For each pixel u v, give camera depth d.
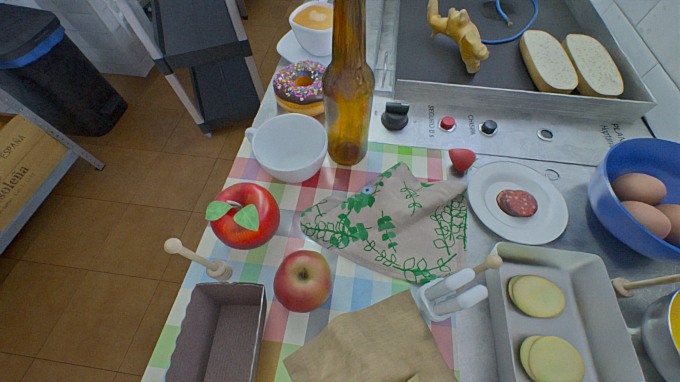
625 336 0.237
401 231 0.325
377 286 0.297
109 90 1.495
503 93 0.408
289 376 0.254
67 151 1.246
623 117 0.417
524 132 0.411
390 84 0.512
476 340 0.272
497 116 0.428
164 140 1.507
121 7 0.901
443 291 0.214
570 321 0.279
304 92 0.390
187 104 1.275
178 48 1.156
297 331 0.274
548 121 0.423
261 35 2.031
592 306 0.269
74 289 1.104
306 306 0.244
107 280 1.123
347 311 0.284
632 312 0.286
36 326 1.035
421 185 0.350
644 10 0.449
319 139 0.352
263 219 0.270
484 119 0.424
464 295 0.196
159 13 1.286
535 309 0.273
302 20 0.459
